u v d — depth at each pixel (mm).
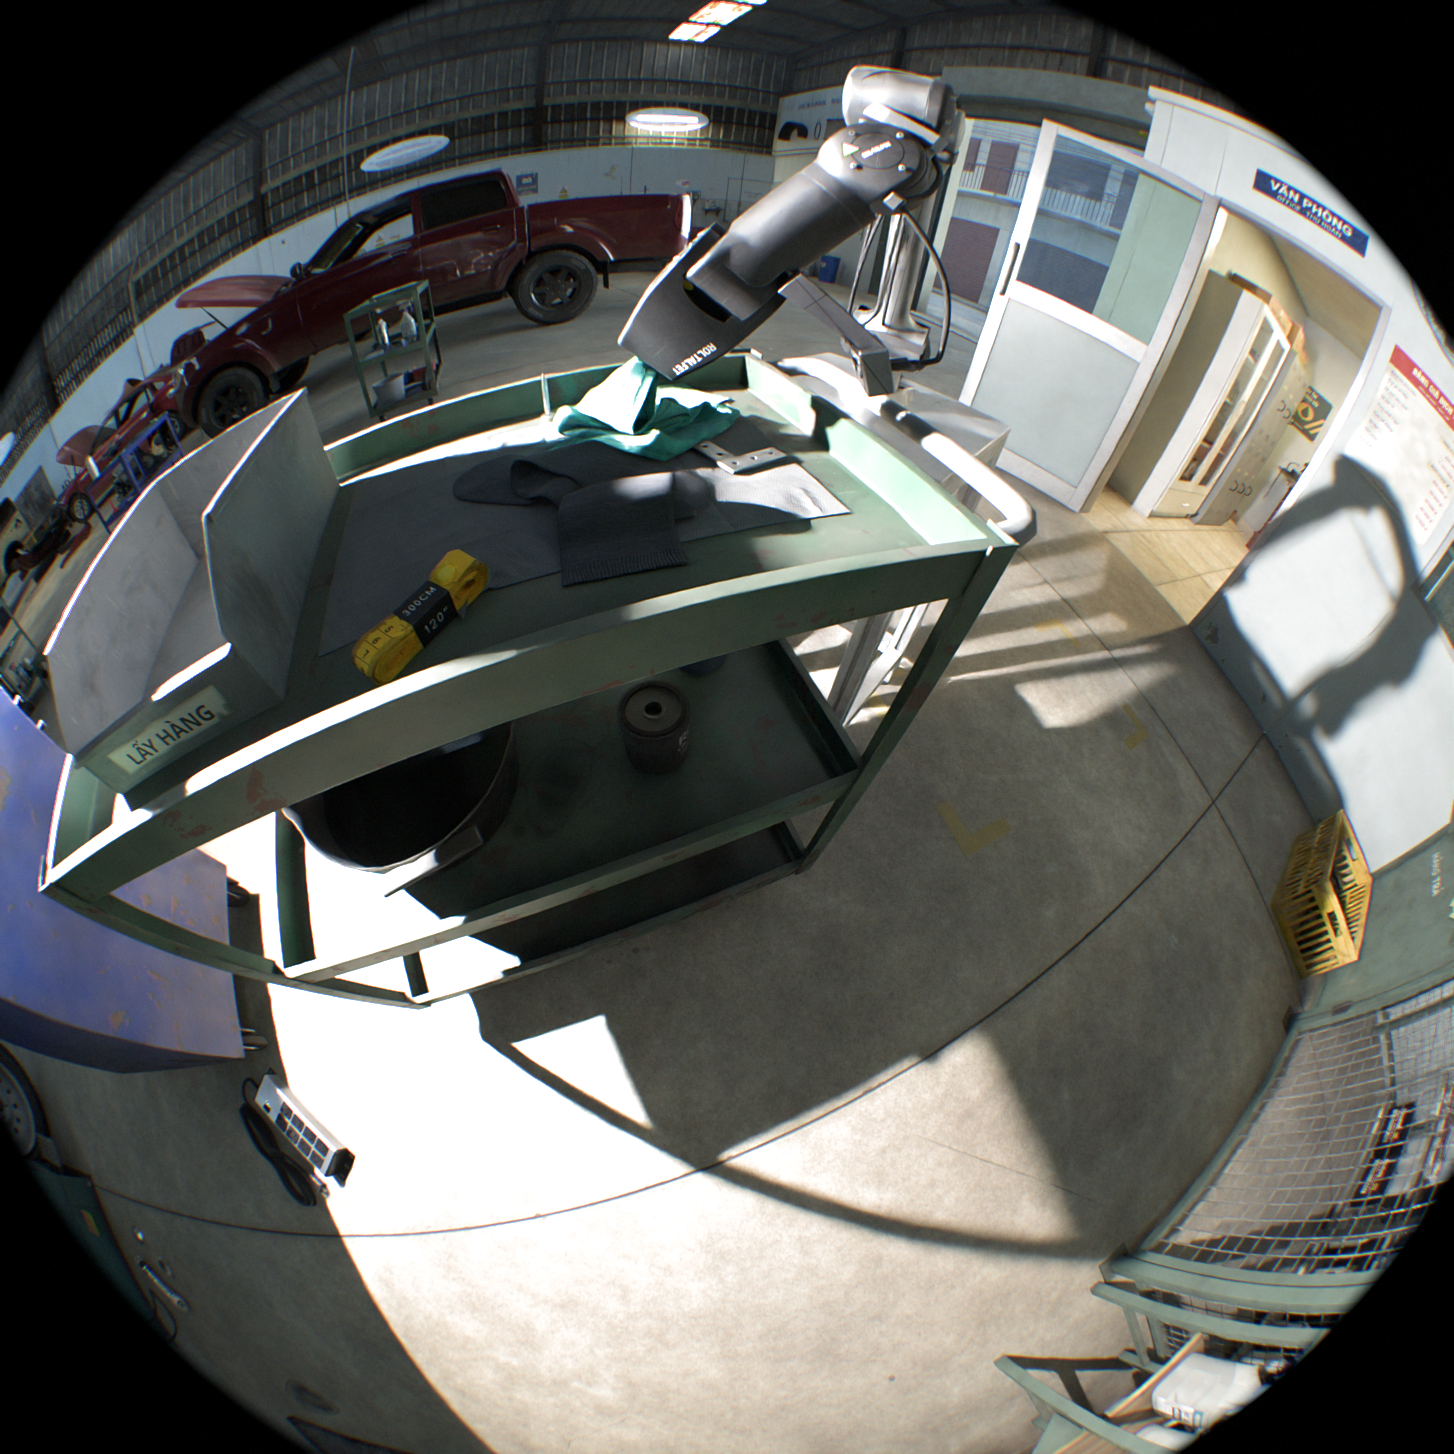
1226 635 1524
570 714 618
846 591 265
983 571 295
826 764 615
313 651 244
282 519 235
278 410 244
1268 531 1134
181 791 148
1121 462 2256
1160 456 1976
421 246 1947
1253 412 1541
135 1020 291
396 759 217
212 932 595
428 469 355
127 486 1930
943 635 350
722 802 577
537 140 3424
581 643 216
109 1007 242
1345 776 1043
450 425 384
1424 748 602
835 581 254
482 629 261
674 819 561
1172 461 1916
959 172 3060
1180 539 2262
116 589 164
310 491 281
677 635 240
